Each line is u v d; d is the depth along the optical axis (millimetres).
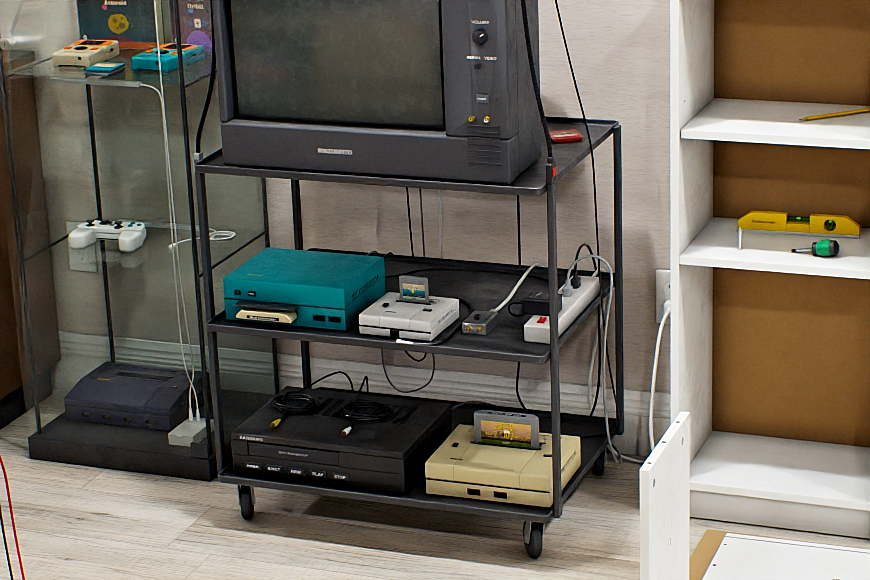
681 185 3938
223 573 3989
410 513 4212
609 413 4437
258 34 3831
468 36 3666
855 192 4075
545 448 4056
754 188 4145
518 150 3750
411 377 4587
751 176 4139
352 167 3826
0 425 4704
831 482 4078
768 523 4089
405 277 4006
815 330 4192
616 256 4166
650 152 4238
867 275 3845
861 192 4070
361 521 4185
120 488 4380
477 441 4098
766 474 4124
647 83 4195
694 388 4168
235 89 3909
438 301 4015
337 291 3970
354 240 4540
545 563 3979
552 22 4226
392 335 3950
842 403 4220
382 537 4112
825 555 3923
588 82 4238
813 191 4104
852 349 4177
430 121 3769
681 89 3879
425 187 3775
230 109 3896
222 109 3884
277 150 3870
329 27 3773
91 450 4477
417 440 4066
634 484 4305
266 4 3806
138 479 4420
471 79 3689
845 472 4119
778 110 3999
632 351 4389
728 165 4149
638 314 4358
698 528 4099
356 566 3997
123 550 4099
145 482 4404
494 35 3648
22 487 4403
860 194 4072
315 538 4119
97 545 4125
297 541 4109
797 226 4053
